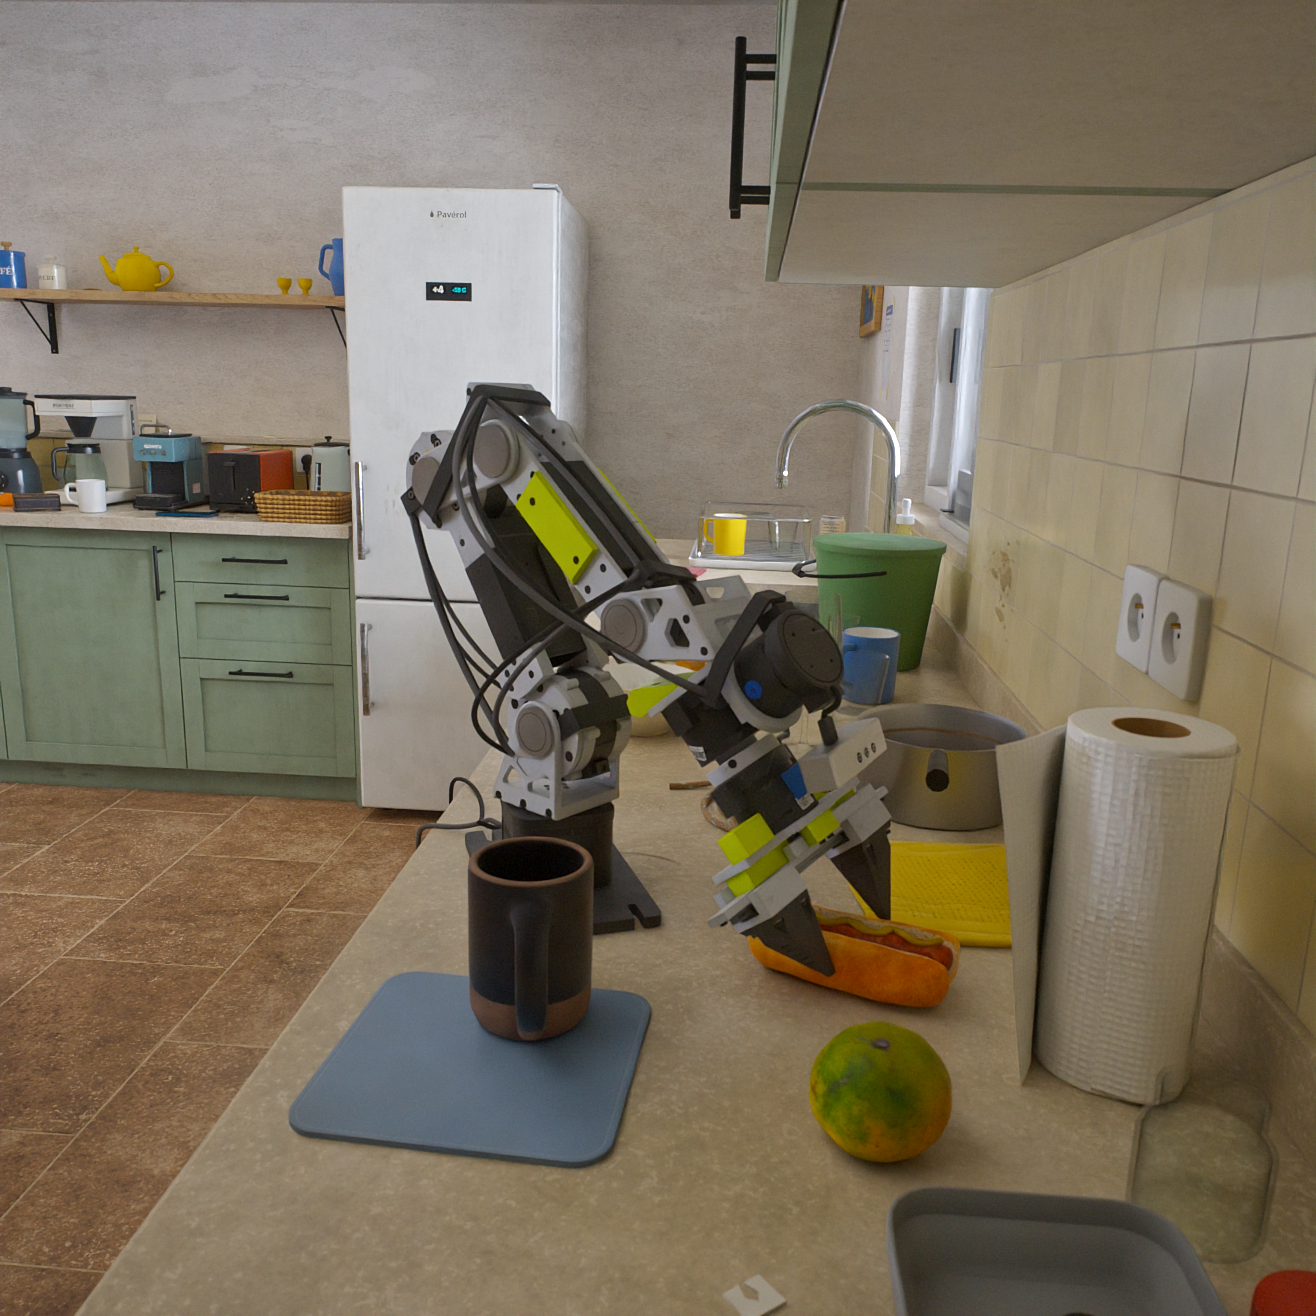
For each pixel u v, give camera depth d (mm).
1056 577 1254
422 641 3403
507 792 949
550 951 717
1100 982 690
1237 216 821
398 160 3740
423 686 3435
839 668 784
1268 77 548
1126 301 1059
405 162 3739
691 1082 706
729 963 854
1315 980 665
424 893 957
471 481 800
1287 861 705
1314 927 668
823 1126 637
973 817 1123
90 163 3817
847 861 852
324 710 3587
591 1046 734
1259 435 770
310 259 3833
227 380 3948
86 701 3643
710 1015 782
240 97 3733
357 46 3670
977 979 841
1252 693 763
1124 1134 668
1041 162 759
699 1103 685
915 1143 616
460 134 3707
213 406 3972
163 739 3652
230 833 3416
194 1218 580
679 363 3818
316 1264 552
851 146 727
